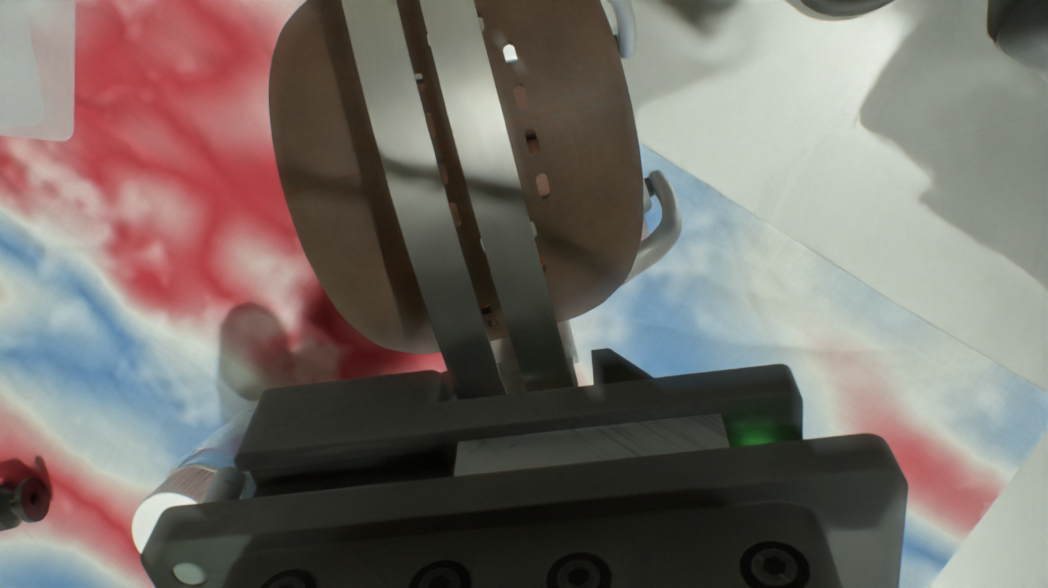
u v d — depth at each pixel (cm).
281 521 12.1
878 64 33.9
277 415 14.2
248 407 37.8
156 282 37.2
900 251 34.9
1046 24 28.9
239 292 37.0
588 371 36.4
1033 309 34.8
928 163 34.3
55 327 37.9
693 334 35.9
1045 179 34.1
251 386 37.6
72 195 36.9
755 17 34.0
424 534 12.0
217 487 13.6
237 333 37.3
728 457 11.8
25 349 38.1
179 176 36.5
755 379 13.1
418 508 11.9
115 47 35.8
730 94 34.5
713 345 35.9
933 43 33.6
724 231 35.2
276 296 36.9
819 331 35.5
